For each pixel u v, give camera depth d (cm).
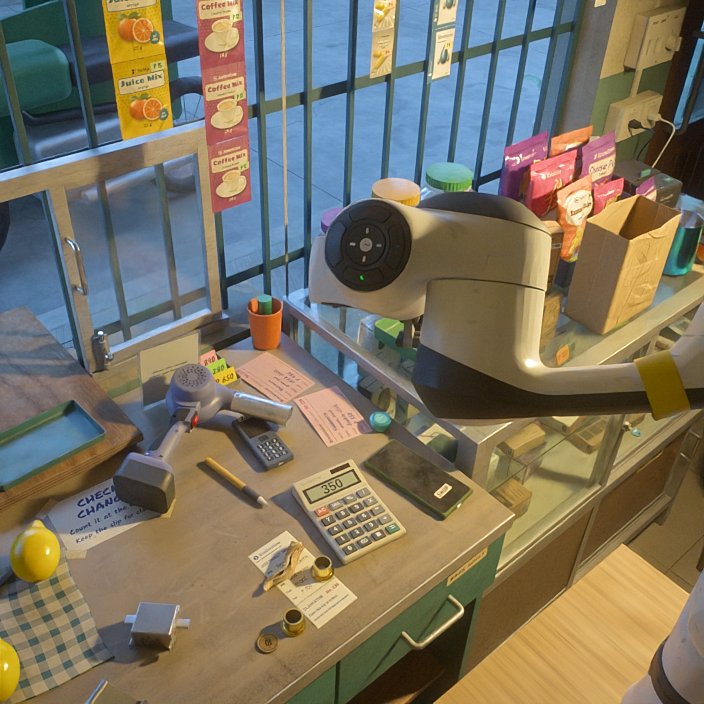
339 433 129.5
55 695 93.2
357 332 305.6
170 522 113.9
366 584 107.0
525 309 60.7
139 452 124.5
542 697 106.7
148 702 92.9
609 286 137.8
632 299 143.9
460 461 126.6
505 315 60.1
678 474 222.8
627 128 198.6
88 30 359.7
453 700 105.9
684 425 196.4
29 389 130.7
